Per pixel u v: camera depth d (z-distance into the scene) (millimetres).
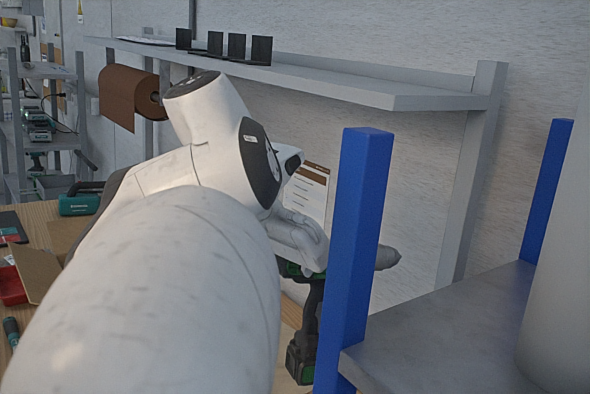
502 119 915
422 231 1098
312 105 1368
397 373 514
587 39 784
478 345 578
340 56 1254
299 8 1369
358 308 541
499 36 903
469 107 818
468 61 960
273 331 207
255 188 458
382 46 1136
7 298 1306
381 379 502
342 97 787
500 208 938
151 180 461
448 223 945
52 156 4588
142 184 460
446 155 1024
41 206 2060
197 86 496
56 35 3813
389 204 1171
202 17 1846
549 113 845
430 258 1088
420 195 1092
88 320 154
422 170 1079
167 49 1477
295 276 707
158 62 2245
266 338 194
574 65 804
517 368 542
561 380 495
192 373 151
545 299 501
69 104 3789
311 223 578
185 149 476
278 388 1113
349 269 515
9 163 4612
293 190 1483
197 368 152
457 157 1003
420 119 1069
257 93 1593
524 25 863
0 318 1278
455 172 1011
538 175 805
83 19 3198
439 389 496
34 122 3247
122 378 144
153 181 460
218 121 479
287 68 1100
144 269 177
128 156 2751
